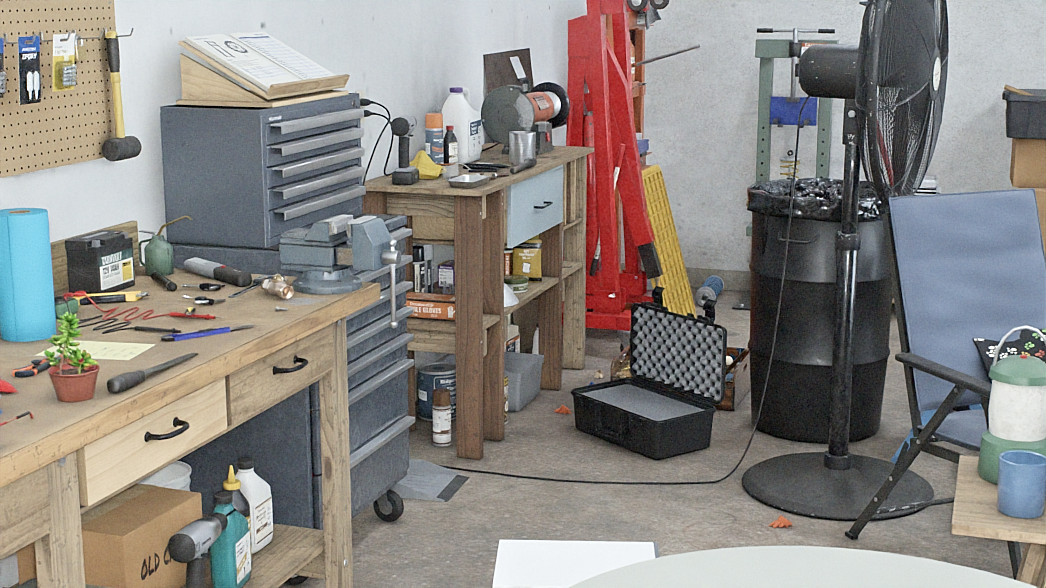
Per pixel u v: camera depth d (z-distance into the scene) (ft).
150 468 9.163
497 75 20.856
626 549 10.391
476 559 13.745
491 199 16.654
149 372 8.982
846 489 15.174
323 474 11.852
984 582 7.081
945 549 13.972
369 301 11.654
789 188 17.999
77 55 11.404
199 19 13.312
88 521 10.704
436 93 18.845
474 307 16.208
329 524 11.931
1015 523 8.035
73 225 11.735
